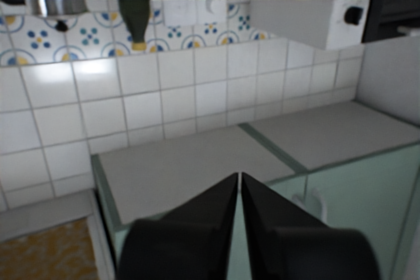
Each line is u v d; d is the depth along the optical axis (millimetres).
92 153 939
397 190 1035
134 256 79
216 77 1000
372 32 715
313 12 704
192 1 876
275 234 84
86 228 843
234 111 1074
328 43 685
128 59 877
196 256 78
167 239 81
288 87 1123
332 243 79
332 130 1049
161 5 858
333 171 876
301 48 1082
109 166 887
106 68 864
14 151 859
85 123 898
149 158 918
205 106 1024
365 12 690
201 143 987
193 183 815
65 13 598
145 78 914
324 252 78
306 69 1124
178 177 838
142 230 83
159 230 83
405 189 1049
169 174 850
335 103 1232
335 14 663
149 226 84
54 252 782
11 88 802
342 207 965
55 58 812
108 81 879
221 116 1062
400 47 1089
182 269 77
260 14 871
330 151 940
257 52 1023
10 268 751
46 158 896
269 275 117
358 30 701
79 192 962
